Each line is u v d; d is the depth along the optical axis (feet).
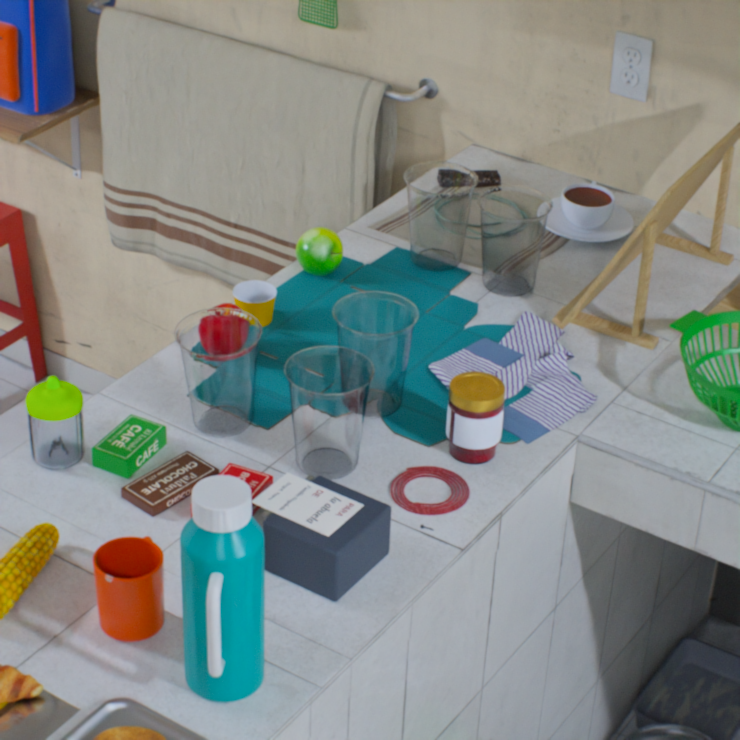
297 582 6.847
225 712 6.233
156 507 7.184
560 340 8.532
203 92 10.972
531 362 8.256
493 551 7.393
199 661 6.193
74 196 12.618
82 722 6.094
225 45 10.822
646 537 9.287
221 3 11.050
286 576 6.869
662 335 8.613
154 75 11.158
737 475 7.615
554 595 8.291
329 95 10.464
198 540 5.945
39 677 6.338
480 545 7.242
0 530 7.074
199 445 7.653
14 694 6.176
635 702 10.022
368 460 7.609
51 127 11.619
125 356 13.062
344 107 10.416
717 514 7.574
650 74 9.546
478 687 7.810
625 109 9.735
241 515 5.909
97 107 12.088
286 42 10.893
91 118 12.169
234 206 11.247
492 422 7.490
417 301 8.778
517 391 8.097
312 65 10.541
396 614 6.740
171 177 11.469
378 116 10.602
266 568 6.916
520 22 9.872
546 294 8.913
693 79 9.407
